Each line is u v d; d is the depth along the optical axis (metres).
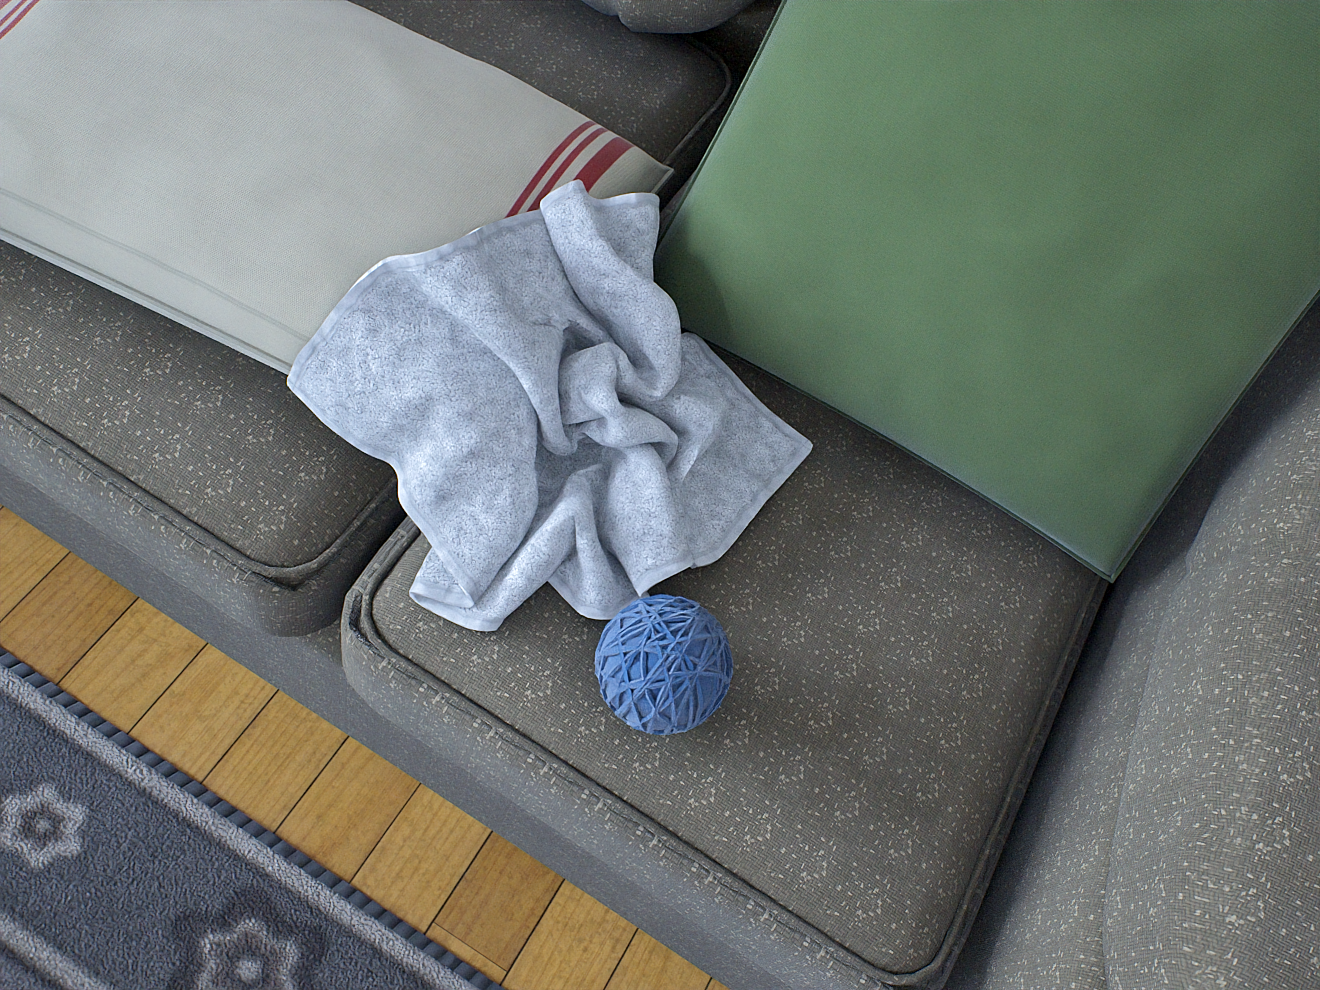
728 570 0.799
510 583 0.736
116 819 1.055
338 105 0.767
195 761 1.101
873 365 0.807
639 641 0.683
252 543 0.763
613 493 0.773
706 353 0.878
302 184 0.735
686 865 0.734
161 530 0.763
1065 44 0.696
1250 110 0.691
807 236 0.781
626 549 0.757
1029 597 0.855
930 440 0.829
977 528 0.869
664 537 0.758
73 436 0.771
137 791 1.070
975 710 0.796
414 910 1.085
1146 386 0.766
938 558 0.849
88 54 0.748
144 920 1.023
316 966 1.038
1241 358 0.757
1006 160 0.722
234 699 1.135
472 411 0.727
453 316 0.732
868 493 0.866
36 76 0.734
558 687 0.745
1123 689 0.815
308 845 1.090
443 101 0.794
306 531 0.771
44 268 0.795
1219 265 0.726
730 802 0.736
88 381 0.772
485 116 0.803
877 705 0.776
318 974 1.035
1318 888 0.589
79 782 1.062
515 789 0.781
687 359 0.849
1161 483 0.806
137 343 0.783
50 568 1.152
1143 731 0.721
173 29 0.769
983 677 0.809
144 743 1.098
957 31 0.708
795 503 0.844
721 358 0.885
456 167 0.773
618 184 0.841
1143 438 0.785
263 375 0.791
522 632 0.750
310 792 1.112
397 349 0.721
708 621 0.698
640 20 0.981
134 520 0.768
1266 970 0.575
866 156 0.745
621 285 0.772
